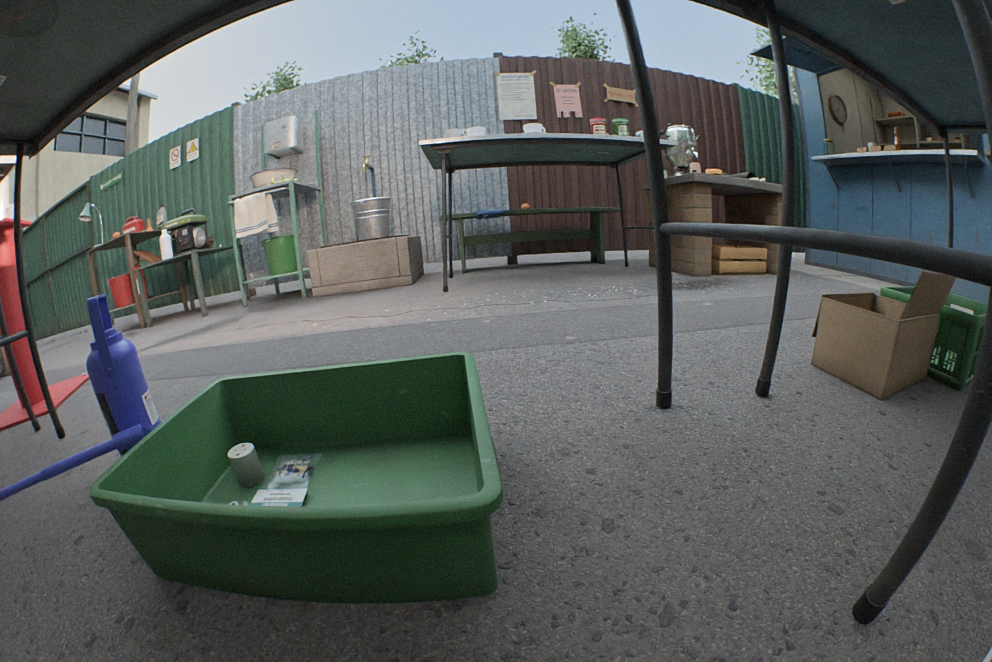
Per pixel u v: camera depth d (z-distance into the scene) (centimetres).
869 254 15.4
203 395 38.0
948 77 22.7
